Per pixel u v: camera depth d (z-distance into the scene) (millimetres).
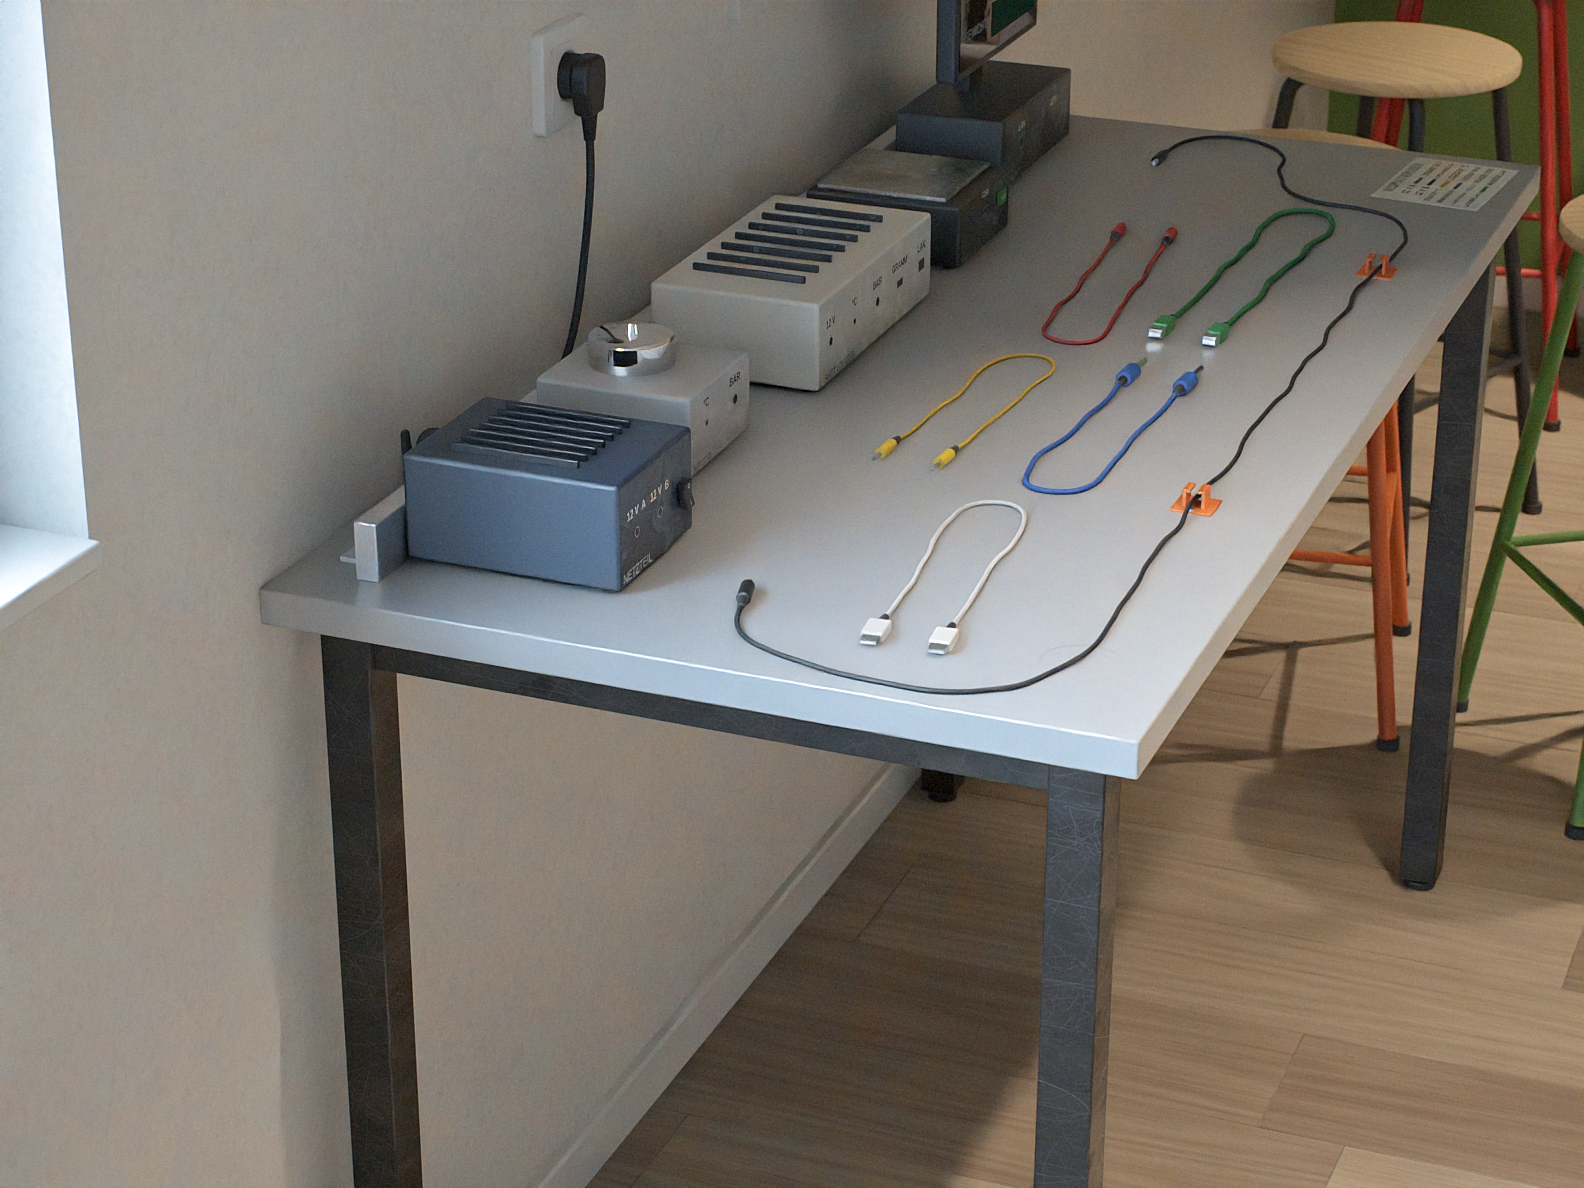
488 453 2379
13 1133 2184
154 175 2166
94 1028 2259
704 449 2571
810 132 3253
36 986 2183
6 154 2069
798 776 3507
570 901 2990
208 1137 2431
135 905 2285
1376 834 3741
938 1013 3386
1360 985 3438
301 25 2312
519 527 2368
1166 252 3081
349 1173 2657
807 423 2677
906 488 2550
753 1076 3277
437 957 2748
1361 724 3997
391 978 2513
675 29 2911
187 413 2250
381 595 2365
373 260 2461
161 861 2308
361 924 2495
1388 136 5093
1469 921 3560
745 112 3090
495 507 2370
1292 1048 3326
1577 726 3992
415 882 2688
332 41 2355
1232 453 2618
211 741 2347
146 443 2207
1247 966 3473
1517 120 5286
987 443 2637
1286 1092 3251
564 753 2927
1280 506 2518
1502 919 3564
